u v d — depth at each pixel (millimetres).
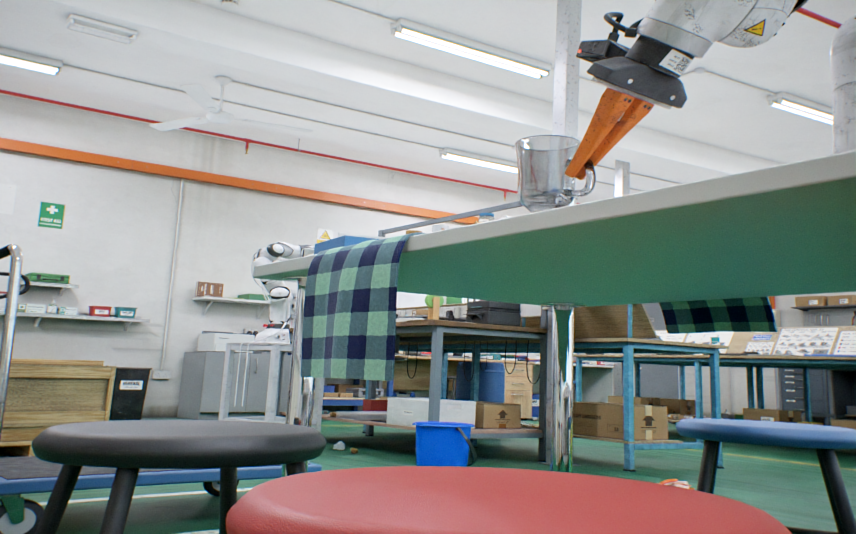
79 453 862
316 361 1162
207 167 8033
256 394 7491
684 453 5494
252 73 6355
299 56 5544
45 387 3836
